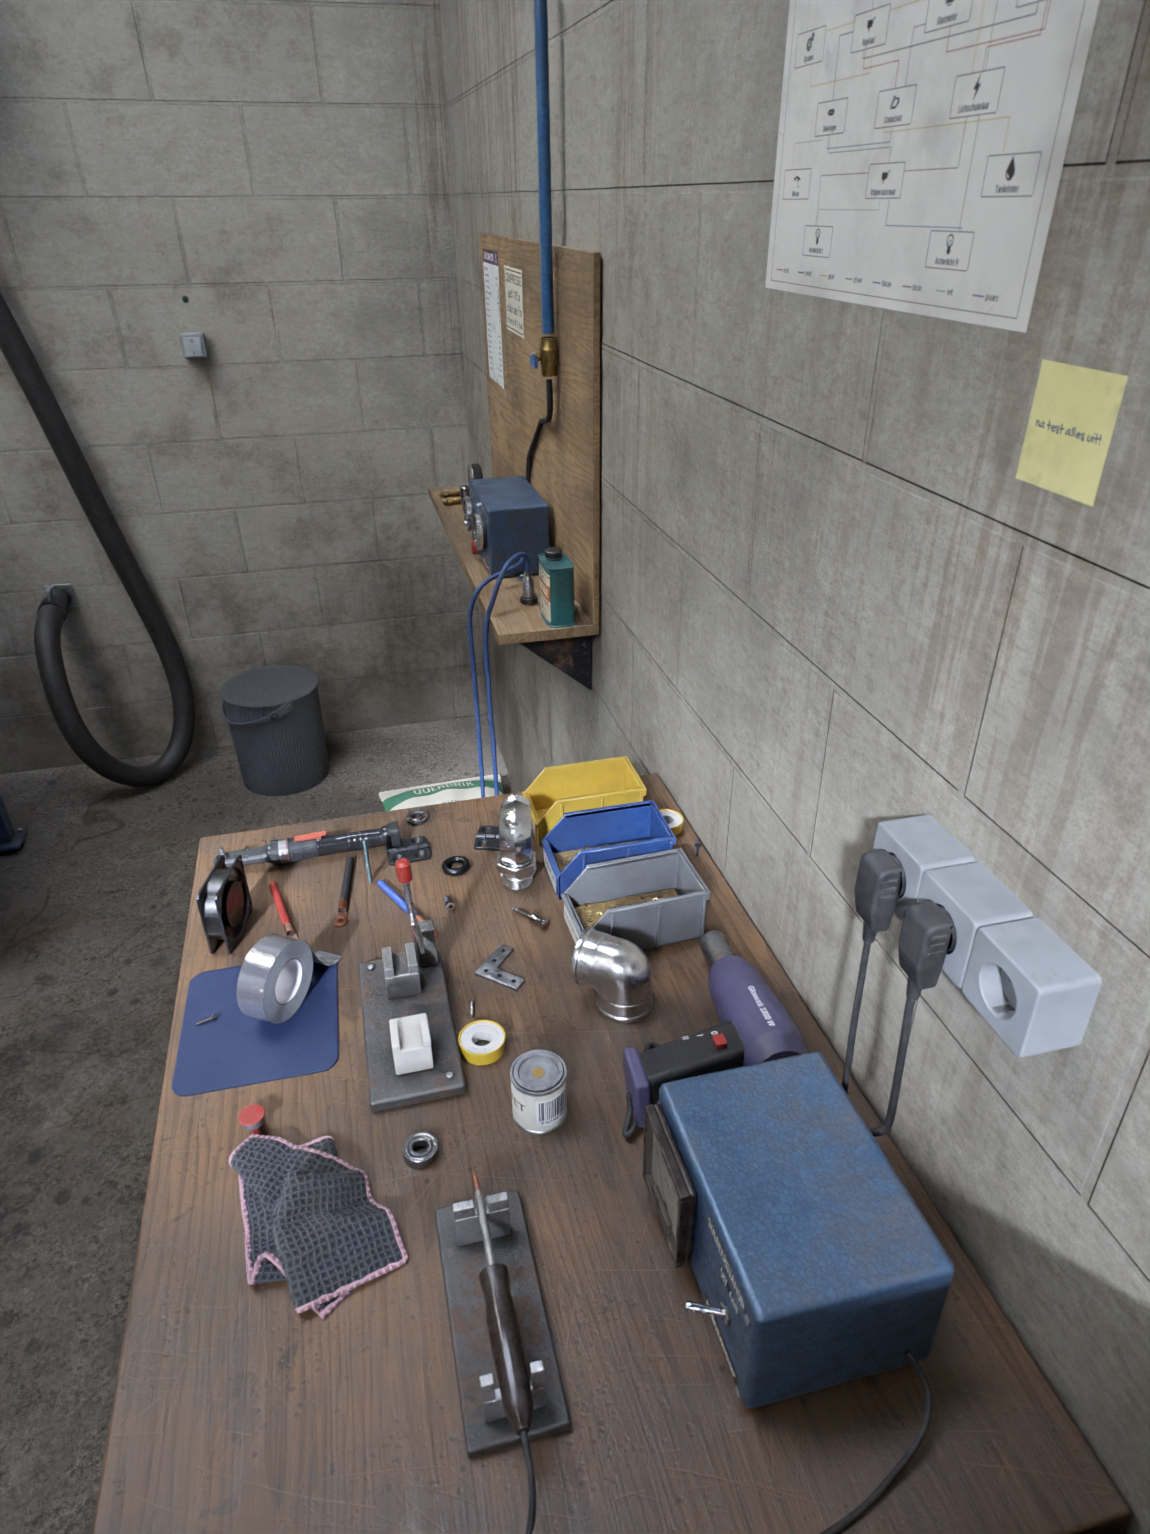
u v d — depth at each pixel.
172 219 2.720
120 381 2.882
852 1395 0.760
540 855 1.385
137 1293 0.839
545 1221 0.890
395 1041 1.005
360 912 1.279
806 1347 0.715
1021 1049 0.674
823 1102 0.843
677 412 1.288
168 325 2.841
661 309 1.296
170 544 3.140
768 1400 0.741
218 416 2.990
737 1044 0.993
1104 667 0.615
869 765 0.918
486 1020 1.084
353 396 3.054
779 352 0.985
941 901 0.744
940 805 0.812
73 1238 1.862
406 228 2.866
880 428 0.825
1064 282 0.607
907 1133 0.944
